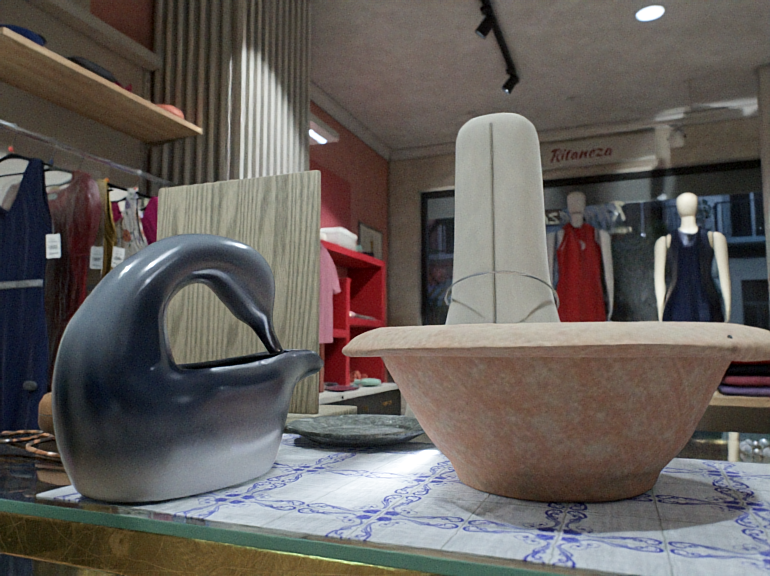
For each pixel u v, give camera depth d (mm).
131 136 2757
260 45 2855
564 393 336
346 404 3811
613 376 330
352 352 394
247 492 401
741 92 4564
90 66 2165
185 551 334
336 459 518
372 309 4859
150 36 2951
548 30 3663
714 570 263
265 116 2874
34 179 1853
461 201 691
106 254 2061
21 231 1859
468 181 685
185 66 2870
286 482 431
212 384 401
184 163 2825
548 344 304
